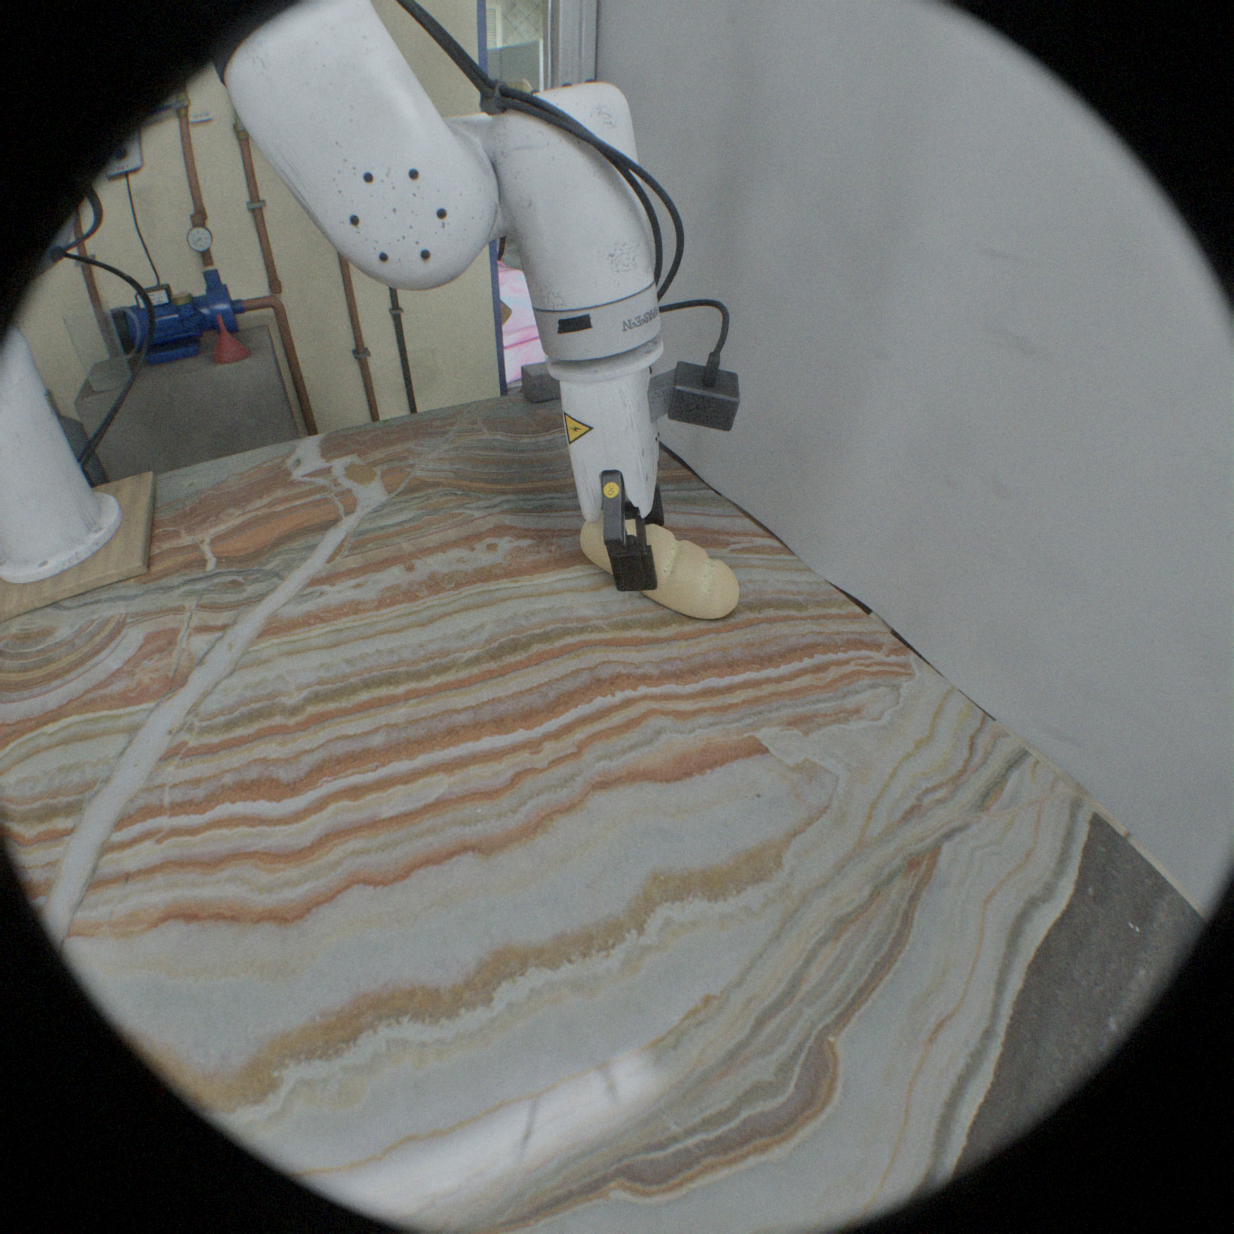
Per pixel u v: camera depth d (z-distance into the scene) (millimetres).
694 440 598
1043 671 345
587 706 379
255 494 546
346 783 329
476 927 276
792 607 461
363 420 2109
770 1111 222
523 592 459
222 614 424
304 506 534
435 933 272
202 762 331
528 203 282
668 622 441
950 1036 243
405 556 485
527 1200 193
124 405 1356
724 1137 214
